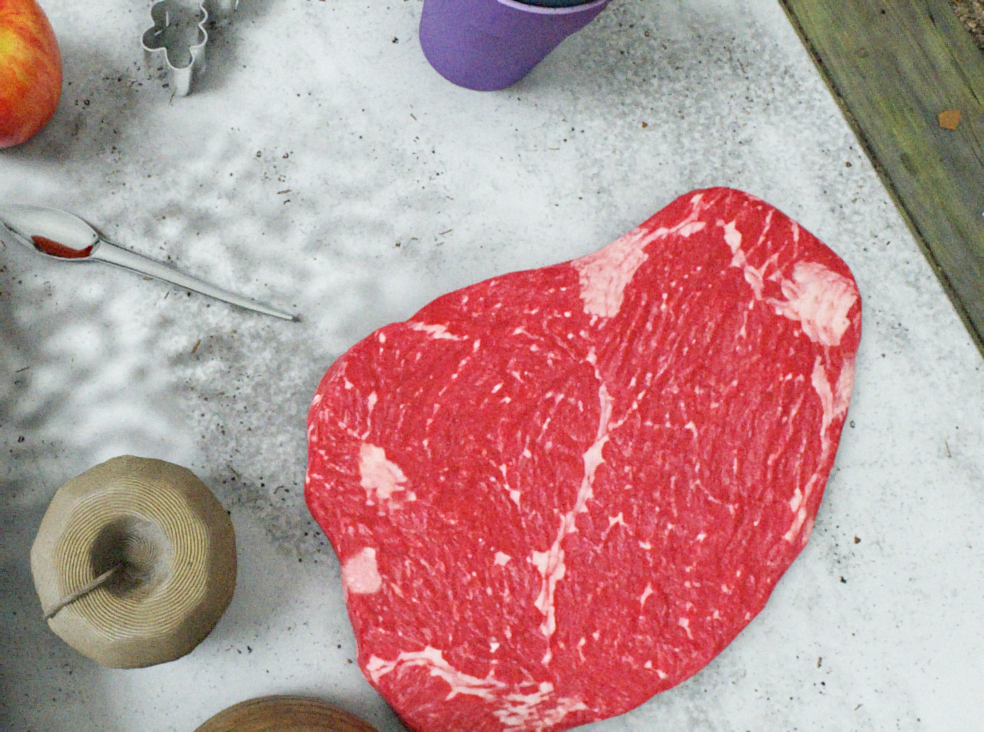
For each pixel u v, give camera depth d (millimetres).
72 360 374
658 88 408
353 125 402
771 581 338
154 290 382
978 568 355
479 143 401
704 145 401
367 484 344
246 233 389
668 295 363
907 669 345
